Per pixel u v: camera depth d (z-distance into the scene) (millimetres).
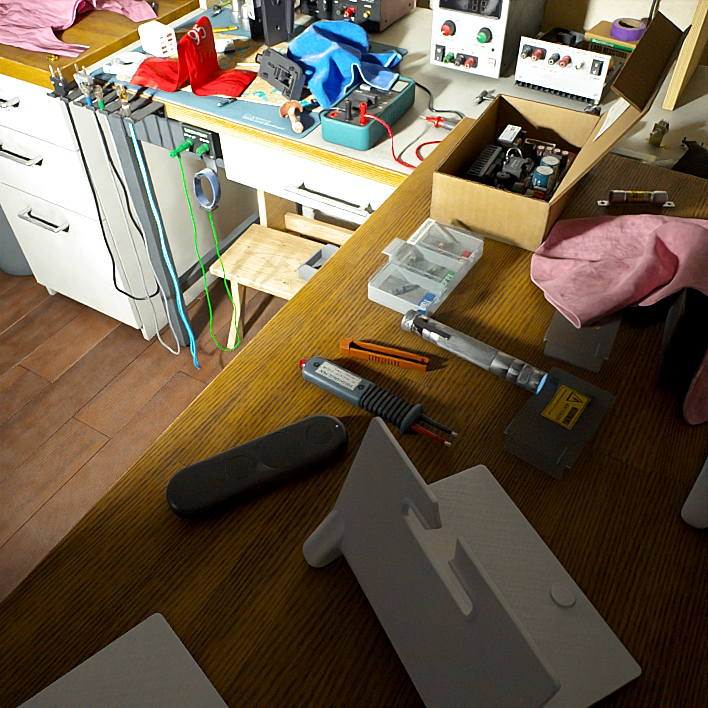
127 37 1368
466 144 674
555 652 375
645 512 442
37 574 419
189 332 1600
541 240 612
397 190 696
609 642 382
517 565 411
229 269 1623
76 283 1775
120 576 417
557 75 1128
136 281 1687
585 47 1235
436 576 326
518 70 1159
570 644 379
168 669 375
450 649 324
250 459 459
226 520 442
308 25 1382
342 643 388
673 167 857
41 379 1727
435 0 1153
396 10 1354
